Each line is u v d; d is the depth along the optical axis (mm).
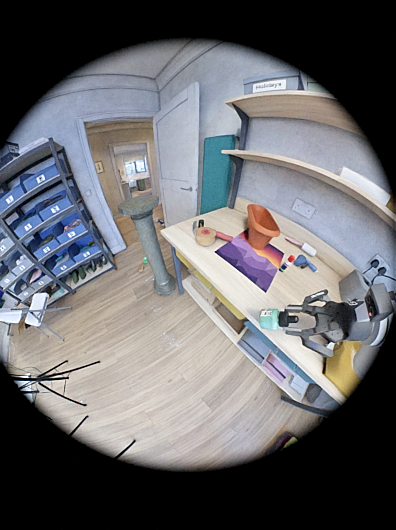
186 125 617
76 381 387
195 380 610
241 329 745
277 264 422
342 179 123
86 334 792
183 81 348
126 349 775
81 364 540
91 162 781
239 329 763
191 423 310
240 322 806
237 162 565
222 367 680
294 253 475
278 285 346
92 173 870
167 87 466
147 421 297
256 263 432
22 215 401
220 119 496
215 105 425
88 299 1113
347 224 233
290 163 276
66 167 615
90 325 879
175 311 1103
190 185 1014
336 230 303
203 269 419
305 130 190
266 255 466
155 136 1006
